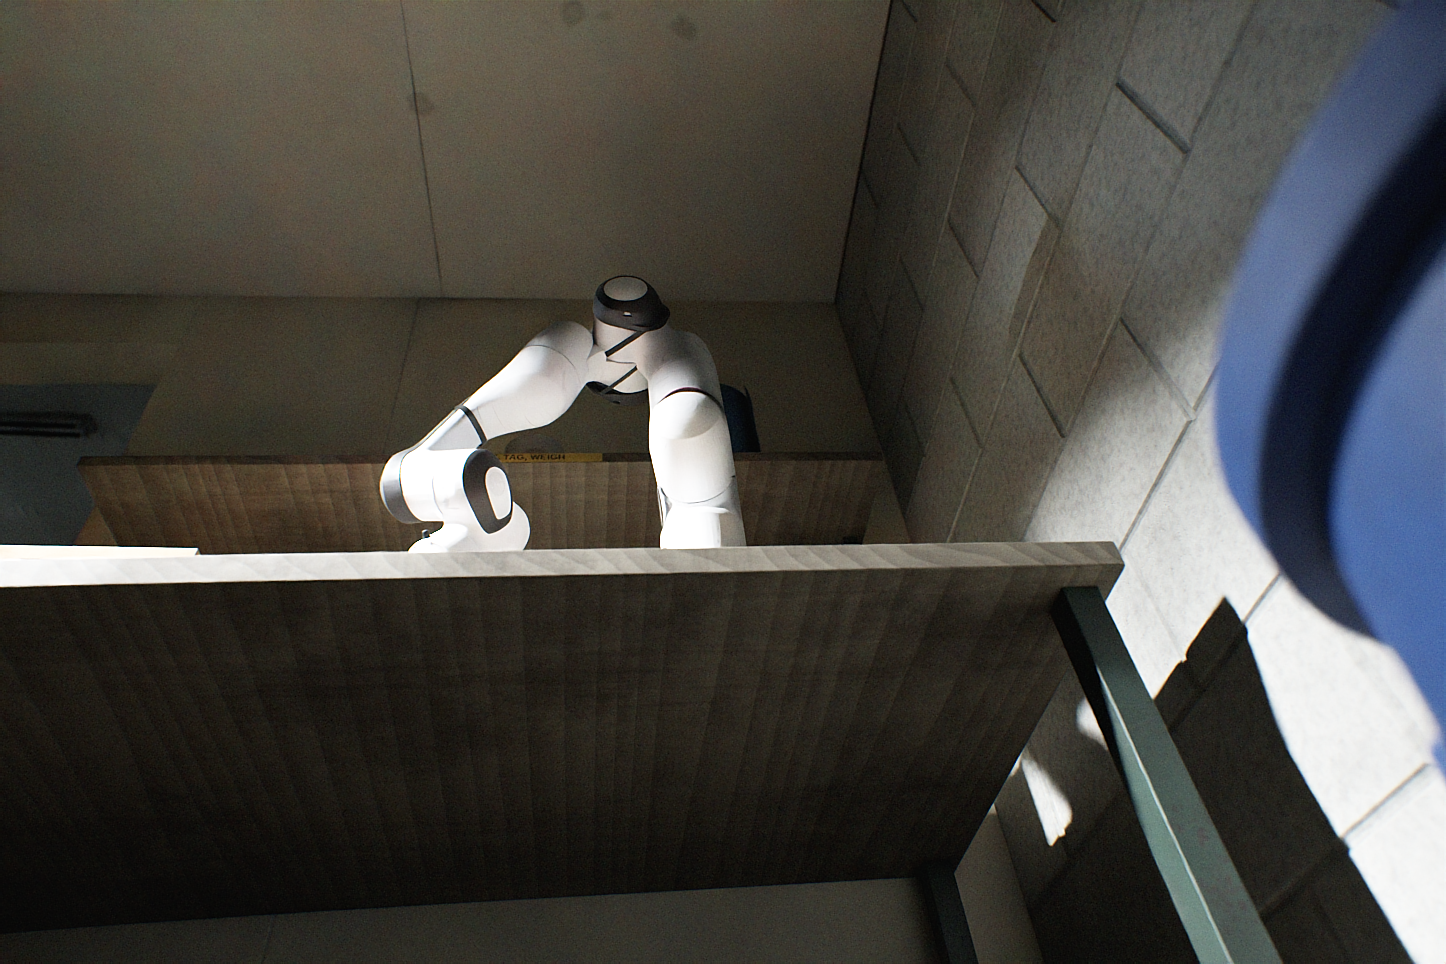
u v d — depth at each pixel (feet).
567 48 6.661
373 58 6.594
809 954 4.394
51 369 7.343
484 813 3.866
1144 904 3.620
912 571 3.033
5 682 3.022
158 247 7.424
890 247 6.721
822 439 7.017
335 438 6.652
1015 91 4.674
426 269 7.760
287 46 6.494
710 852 4.286
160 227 7.313
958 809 4.207
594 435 6.869
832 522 6.019
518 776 3.690
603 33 6.612
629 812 3.965
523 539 4.434
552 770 3.681
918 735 3.737
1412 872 2.430
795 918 4.507
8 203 7.089
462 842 4.021
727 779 3.845
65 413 17.397
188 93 6.652
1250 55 2.990
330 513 5.589
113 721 3.216
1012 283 4.731
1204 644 3.239
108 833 3.714
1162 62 3.455
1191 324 3.294
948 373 5.632
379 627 2.997
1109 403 3.840
